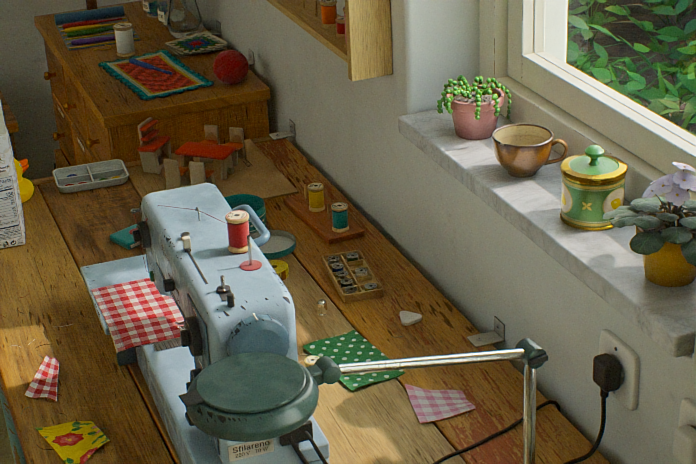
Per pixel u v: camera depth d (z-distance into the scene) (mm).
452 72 2248
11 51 4092
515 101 2163
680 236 1612
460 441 1833
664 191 1628
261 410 1336
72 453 1842
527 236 1877
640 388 1709
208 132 2738
